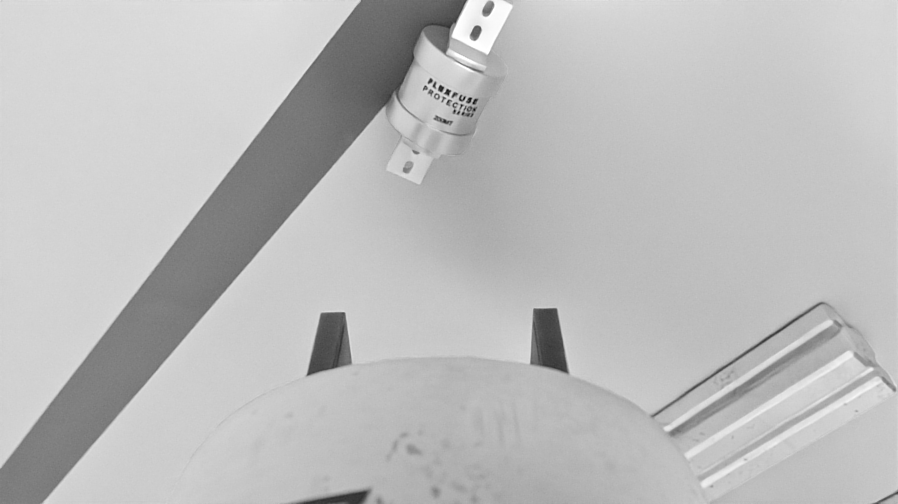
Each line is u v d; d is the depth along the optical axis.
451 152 0.230
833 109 0.243
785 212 0.265
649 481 0.085
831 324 0.276
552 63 0.239
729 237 0.272
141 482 0.365
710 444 0.289
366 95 0.248
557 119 0.250
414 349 0.309
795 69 0.237
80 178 0.271
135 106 0.255
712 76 0.239
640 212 0.268
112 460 0.357
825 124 0.246
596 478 0.081
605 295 0.289
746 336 0.297
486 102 0.228
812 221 0.267
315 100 0.250
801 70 0.237
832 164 0.254
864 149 0.251
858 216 0.265
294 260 0.287
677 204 0.266
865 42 0.231
